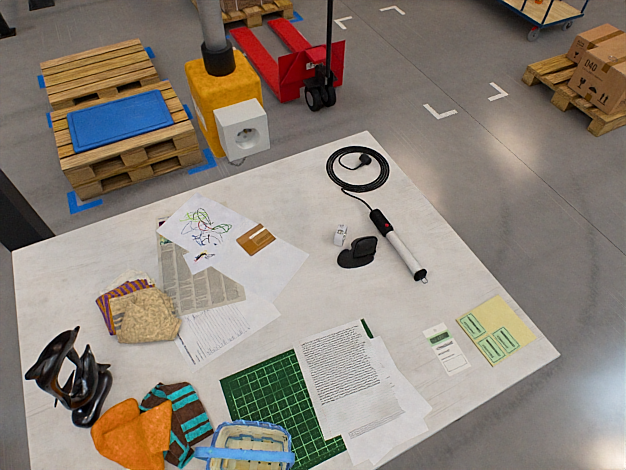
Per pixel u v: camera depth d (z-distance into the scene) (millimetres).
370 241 1367
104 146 2539
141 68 3295
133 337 1184
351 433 1071
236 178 1611
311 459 1035
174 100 2820
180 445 1024
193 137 2693
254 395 1126
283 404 1113
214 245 1420
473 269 1379
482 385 1152
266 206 1529
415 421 1091
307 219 1495
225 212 1507
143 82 3262
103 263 1373
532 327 1257
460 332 1245
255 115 647
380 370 1169
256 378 1154
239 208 1522
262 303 1294
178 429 1046
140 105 2752
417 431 1078
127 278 1329
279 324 1253
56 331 1228
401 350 1210
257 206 1528
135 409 1095
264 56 3523
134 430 1046
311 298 1307
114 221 1478
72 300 1290
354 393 1131
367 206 1512
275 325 1251
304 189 1582
